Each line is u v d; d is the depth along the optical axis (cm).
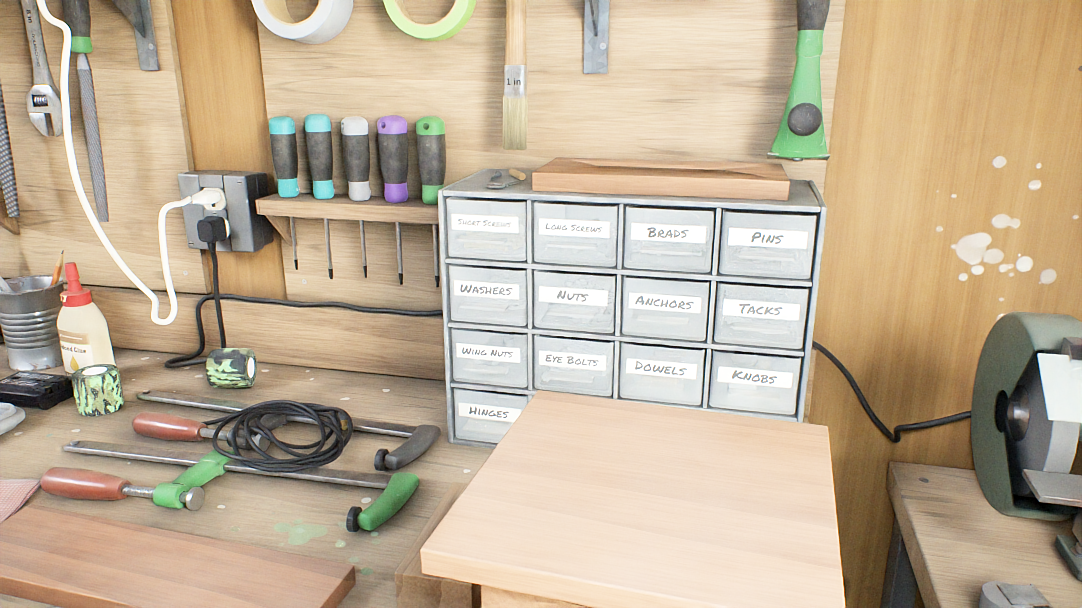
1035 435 67.8
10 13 106.7
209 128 106.2
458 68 94.4
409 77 96.2
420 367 106.2
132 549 67.2
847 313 93.5
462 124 96.4
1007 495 69.0
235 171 106.3
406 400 100.1
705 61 87.5
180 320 113.4
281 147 98.1
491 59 93.1
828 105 85.9
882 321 92.8
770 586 34.2
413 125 98.0
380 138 94.9
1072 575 73.1
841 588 34.1
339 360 109.0
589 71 90.4
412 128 98.1
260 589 62.2
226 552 66.8
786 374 77.3
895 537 92.3
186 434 87.9
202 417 95.5
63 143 111.1
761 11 84.6
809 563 35.8
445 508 69.8
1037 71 81.2
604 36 88.8
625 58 89.5
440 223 81.1
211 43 102.3
